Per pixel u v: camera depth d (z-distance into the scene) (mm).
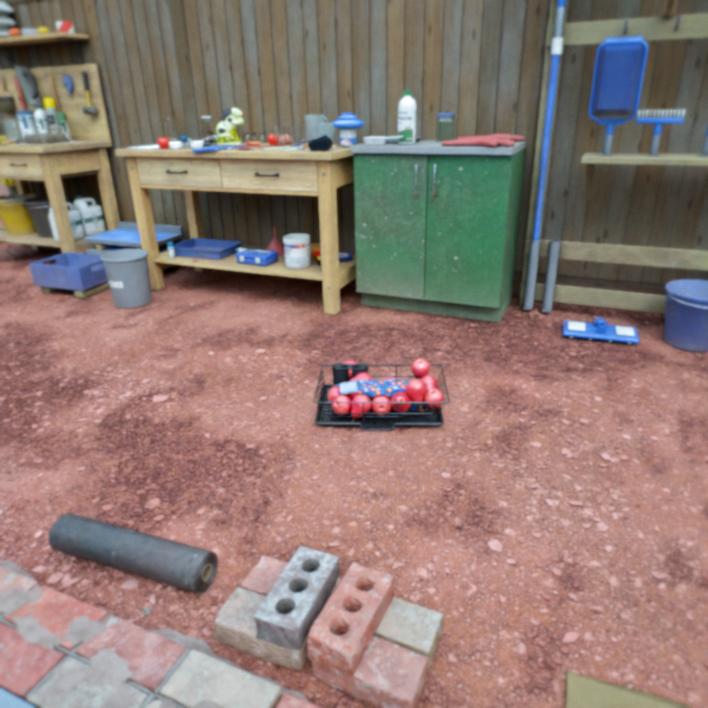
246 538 1540
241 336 2879
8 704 1069
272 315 3152
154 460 1886
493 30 2859
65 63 4023
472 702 1109
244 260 3348
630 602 1320
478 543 1504
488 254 2786
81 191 4437
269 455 1904
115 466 1861
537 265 3005
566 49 2768
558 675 1156
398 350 2679
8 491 1752
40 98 4178
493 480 1753
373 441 1963
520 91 2920
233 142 3305
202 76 3621
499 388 2303
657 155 2563
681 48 2582
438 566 1432
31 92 4110
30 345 2835
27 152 3674
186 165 3152
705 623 1262
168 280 3832
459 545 1496
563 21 2545
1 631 1221
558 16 2535
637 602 1320
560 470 1791
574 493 1685
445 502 1660
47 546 1527
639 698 1096
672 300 2556
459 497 1680
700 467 1788
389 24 3052
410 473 1790
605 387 2294
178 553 1354
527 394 2253
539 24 2770
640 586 1361
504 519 1589
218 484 1763
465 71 2988
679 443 1912
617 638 1232
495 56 2900
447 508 1636
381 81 3182
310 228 3728
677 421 2043
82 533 1432
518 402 2197
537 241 2941
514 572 1410
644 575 1393
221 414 2157
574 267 3144
